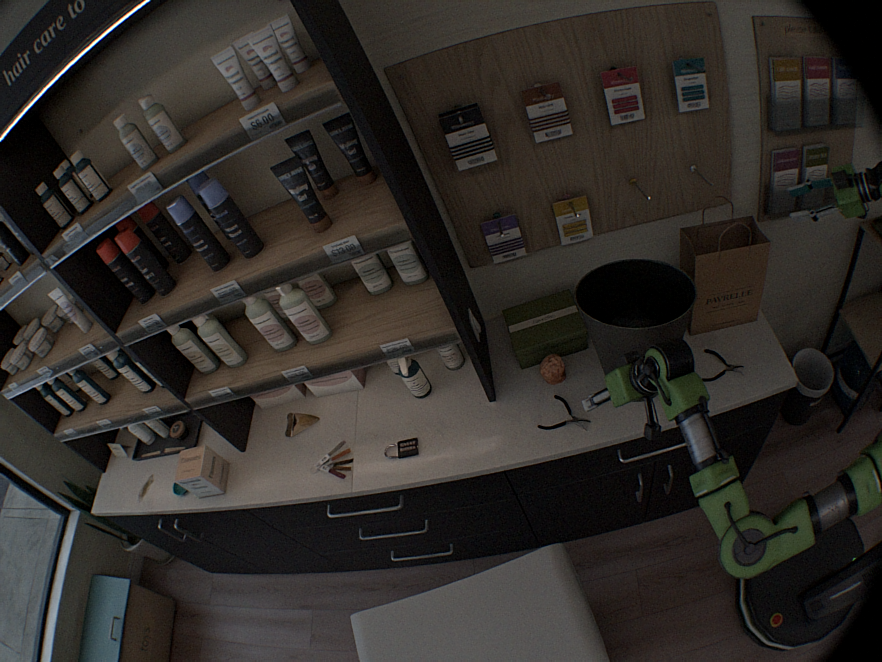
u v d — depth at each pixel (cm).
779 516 47.6
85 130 91.4
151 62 81.3
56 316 128.8
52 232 90.3
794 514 44.3
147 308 106.6
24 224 81.8
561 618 81.4
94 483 229.4
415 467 120.8
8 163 76.7
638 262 96.2
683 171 99.5
